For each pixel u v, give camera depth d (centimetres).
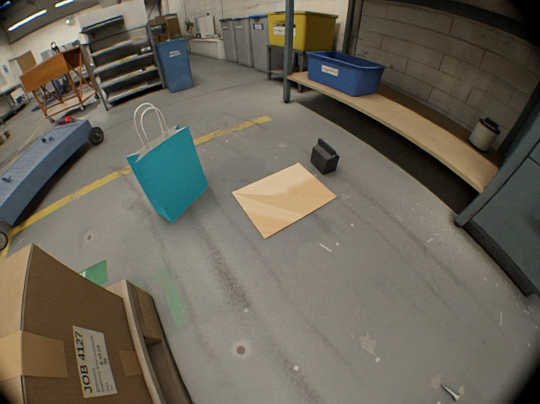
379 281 51.1
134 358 27.1
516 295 37.7
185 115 126.3
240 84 167.3
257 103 133.6
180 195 66.4
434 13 63.0
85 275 52.3
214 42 256.7
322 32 117.9
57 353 13.0
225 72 204.2
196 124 115.6
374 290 49.5
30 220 67.8
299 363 38.9
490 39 46.2
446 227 61.2
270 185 77.8
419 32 77.1
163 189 58.8
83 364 15.7
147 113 136.5
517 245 37.2
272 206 70.8
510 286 40.5
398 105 89.5
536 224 30.1
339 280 52.5
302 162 87.3
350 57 103.1
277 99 138.4
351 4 96.3
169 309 47.7
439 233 59.8
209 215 69.2
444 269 50.5
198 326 45.1
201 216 68.9
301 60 128.6
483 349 31.0
